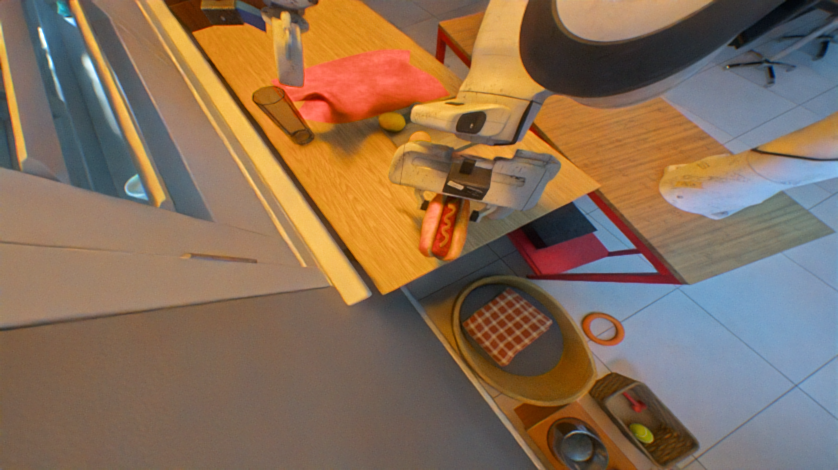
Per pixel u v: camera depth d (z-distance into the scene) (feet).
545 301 3.521
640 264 3.849
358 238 1.642
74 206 0.347
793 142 1.191
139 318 0.304
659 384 3.254
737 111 4.895
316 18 2.595
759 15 0.287
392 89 2.148
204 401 0.302
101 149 1.356
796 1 5.747
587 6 0.327
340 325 0.809
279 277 0.687
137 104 0.816
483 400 2.688
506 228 1.626
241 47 2.461
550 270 3.406
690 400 3.176
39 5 1.819
